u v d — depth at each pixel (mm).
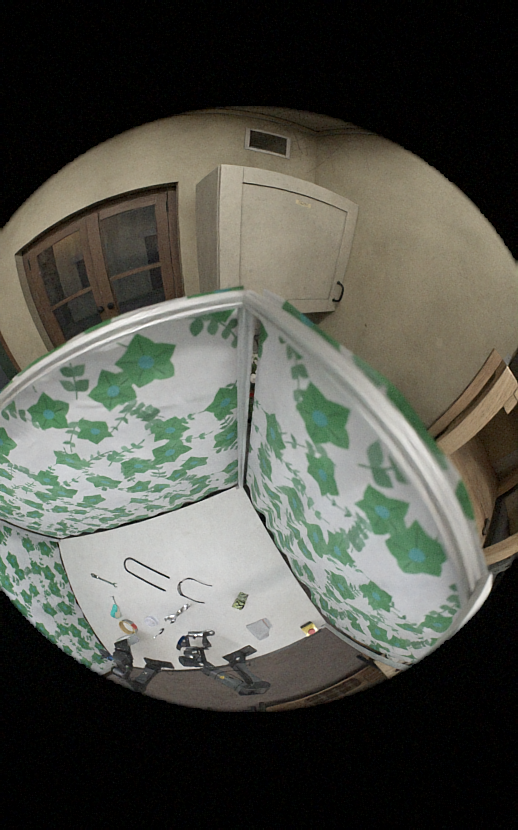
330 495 269
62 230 233
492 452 254
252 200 338
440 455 95
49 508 386
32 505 316
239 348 318
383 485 162
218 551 805
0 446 146
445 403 470
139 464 473
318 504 312
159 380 312
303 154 250
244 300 238
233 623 531
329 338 172
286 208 385
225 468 764
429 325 440
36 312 424
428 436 104
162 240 571
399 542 139
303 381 239
